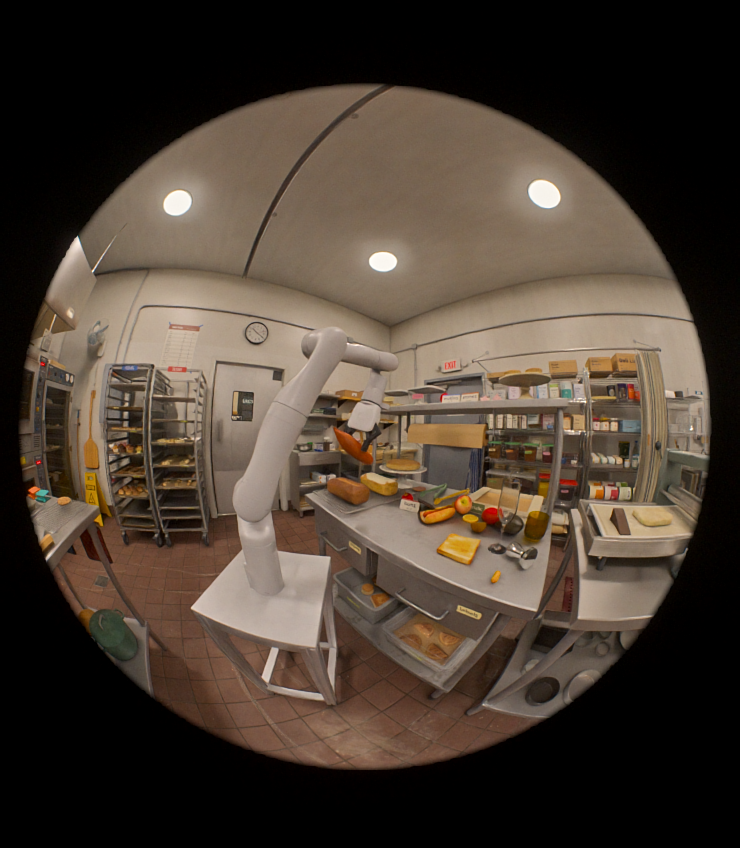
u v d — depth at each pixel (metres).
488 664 0.355
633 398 0.621
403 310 3.200
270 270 2.006
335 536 0.727
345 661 0.533
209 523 1.766
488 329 2.317
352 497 0.775
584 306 1.113
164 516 1.125
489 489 0.831
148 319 1.226
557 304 1.432
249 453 2.349
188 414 1.774
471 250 1.514
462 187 0.686
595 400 1.054
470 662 0.233
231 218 0.941
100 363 0.796
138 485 1.121
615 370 0.820
